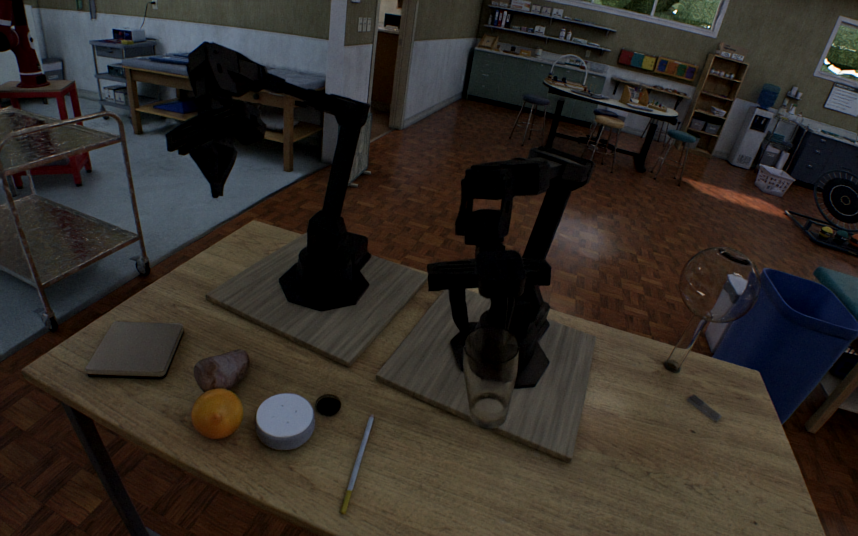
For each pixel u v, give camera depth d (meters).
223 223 2.829
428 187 3.854
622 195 4.501
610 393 0.933
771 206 5.213
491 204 3.734
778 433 0.882
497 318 0.918
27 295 1.962
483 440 0.789
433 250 2.922
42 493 1.223
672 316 2.654
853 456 1.815
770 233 4.311
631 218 3.975
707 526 0.681
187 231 2.687
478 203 3.710
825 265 3.819
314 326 0.963
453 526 0.643
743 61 6.190
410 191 3.720
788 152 6.752
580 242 3.361
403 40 4.792
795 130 6.573
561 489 0.720
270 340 0.927
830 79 6.111
